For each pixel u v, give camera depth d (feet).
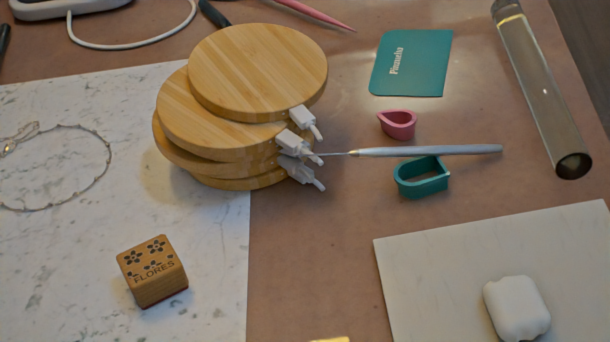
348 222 1.900
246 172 1.985
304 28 2.493
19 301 1.866
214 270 1.849
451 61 2.275
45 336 1.783
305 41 2.081
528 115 2.073
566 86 2.132
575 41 6.287
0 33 2.657
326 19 2.455
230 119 1.932
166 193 2.053
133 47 2.545
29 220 2.053
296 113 1.906
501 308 1.577
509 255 1.735
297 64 2.020
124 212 2.025
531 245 1.746
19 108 2.401
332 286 1.773
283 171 2.013
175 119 1.928
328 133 2.133
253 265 1.848
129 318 1.786
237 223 1.944
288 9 2.581
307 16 2.538
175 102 1.968
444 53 2.299
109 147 2.203
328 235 1.880
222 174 1.990
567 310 1.618
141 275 1.760
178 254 1.900
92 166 2.168
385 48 2.355
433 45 2.333
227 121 1.928
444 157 2.008
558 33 2.297
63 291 1.869
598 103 5.752
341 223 1.901
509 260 1.726
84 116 2.329
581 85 2.126
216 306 1.776
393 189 1.955
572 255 1.712
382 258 1.779
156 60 2.483
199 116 1.937
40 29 2.708
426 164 1.963
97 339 1.757
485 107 2.118
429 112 2.135
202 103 1.951
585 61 6.099
